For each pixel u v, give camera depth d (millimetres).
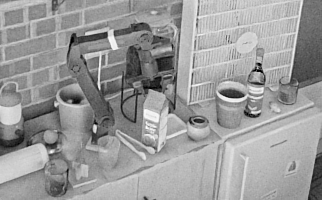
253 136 2799
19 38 2594
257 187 2928
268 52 3003
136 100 2734
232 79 3095
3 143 2605
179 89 2960
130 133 2727
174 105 2865
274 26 3003
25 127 2721
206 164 2760
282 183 3018
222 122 2816
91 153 2611
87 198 2468
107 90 2940
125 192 2565
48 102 2792
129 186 2564
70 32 2712
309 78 3703
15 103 2540
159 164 2588
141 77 2550
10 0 2309
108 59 2874
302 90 3707
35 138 2652
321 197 3745
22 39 2603
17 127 2588
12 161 2430
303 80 3681
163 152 2641
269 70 3044
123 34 2442
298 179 3074
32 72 2693
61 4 2570
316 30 3570
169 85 2675
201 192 2818
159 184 2665
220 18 2839
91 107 2552
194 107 2936
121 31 2460
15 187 2434
